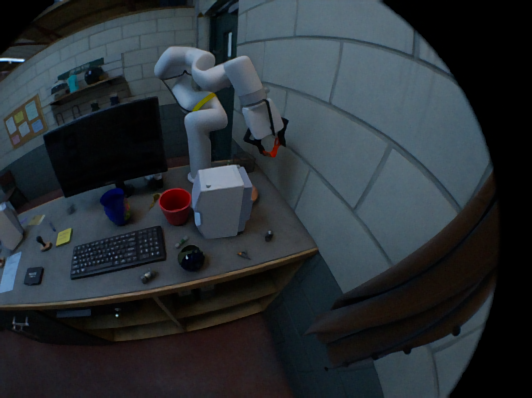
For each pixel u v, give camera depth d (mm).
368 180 343
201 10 898
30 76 823
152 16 1002
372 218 355
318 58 318
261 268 555
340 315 325
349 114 330
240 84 360
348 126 347
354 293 319
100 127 473
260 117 432
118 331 1074
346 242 463
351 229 436
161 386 933
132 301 537
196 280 516
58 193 2295
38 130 1509
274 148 529
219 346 1153
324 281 590
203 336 1199
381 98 216
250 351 1128
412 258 166
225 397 906
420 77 90
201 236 617
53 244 569
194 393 919
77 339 807
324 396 551
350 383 407
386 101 207
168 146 2628
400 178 250
